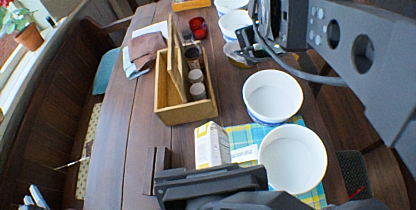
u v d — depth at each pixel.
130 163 0.449
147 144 0.474
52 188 0.632
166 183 0.154
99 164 0.457
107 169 0.446
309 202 0.326
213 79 0.564
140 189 0.405
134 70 0.610
